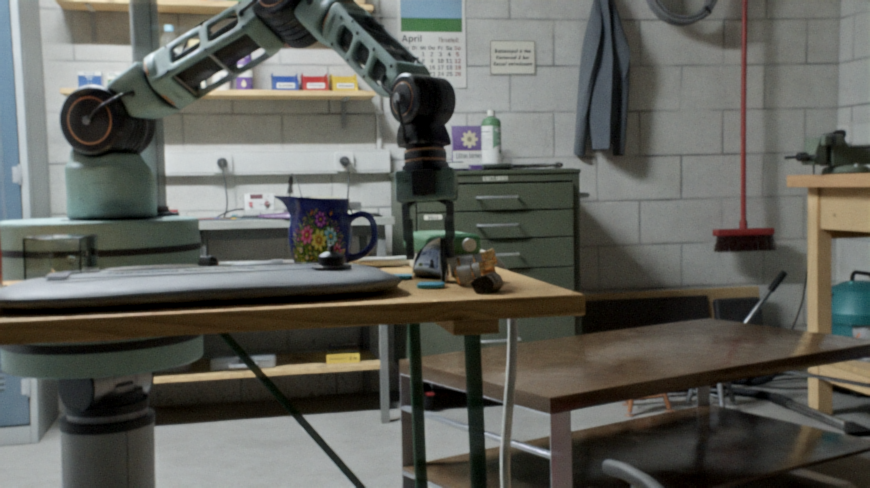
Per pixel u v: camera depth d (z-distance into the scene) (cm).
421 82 144.1
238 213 421.3
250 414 401.7
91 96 176.7
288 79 420.3
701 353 266.2
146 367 174.1
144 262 173.2
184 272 129.7
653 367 247.5
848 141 457.0
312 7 163.5
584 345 281.4
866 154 362.8
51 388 395.1
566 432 217.7
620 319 446.7
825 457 270.6
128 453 182.1
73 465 181.2
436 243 145.8
